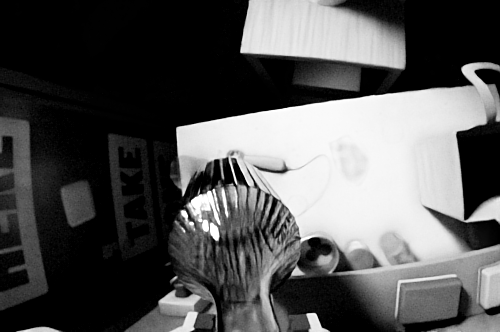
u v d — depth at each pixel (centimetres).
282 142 71.6
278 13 72.1
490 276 30.0
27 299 46.2
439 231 61.0
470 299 33.2
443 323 34.0
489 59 107.6
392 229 64.2
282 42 71.6
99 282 69.8
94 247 71.0
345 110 67.9
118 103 90.2
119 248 81.1
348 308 38.2
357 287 38.0
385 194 65.0
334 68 121.9
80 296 61.8
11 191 48.2
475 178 58.6
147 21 149.6
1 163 46.4
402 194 63.9
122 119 91.4
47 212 57.5
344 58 67.6
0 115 46.7
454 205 43.1
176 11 159.7
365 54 66.2
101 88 185.5
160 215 107.2
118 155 87.6
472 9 112.2
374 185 65.7
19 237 48.3
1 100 46.9
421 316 32.5
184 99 167.6
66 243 61.6
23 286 46.2
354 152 67.1
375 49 65.6
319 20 69.3
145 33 157.8
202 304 54.5
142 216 95.9
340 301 38.6
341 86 121.0
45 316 49.5
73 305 58.7
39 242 53.5
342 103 68.1
